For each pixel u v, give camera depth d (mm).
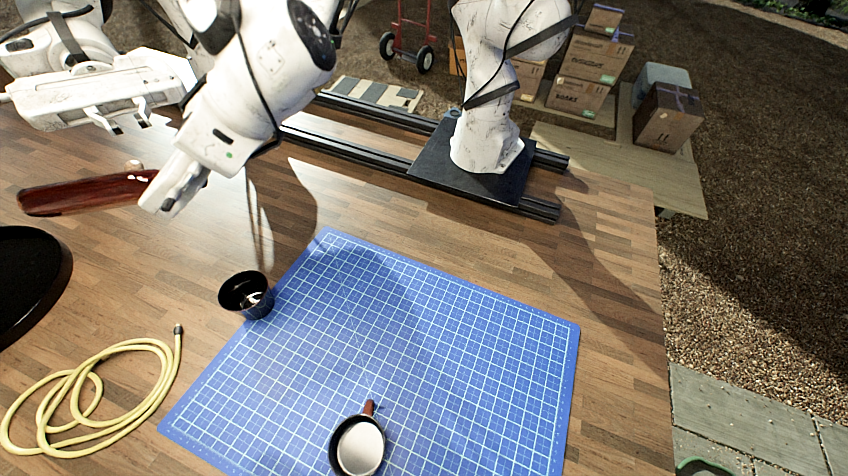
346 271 660
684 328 1610
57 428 465
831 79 3598
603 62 2399
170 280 627
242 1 310
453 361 562
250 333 571
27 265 620
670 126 2347
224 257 666
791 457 1286
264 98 333
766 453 1290
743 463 1265
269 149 401
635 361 584
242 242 692
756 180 2386
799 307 1725
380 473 459
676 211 2022
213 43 319
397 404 515
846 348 1600
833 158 2623
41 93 443
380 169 851
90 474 441
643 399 544
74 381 509
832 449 1313
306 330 580
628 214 816
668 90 2452
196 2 309
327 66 338
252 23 308
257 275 581
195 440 470
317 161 869
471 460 475
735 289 1770
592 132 2644
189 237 692
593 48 2356
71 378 497
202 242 686
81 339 549
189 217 725
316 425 491
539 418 515
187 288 619
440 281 659
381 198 798
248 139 370
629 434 511
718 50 3928
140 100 492
